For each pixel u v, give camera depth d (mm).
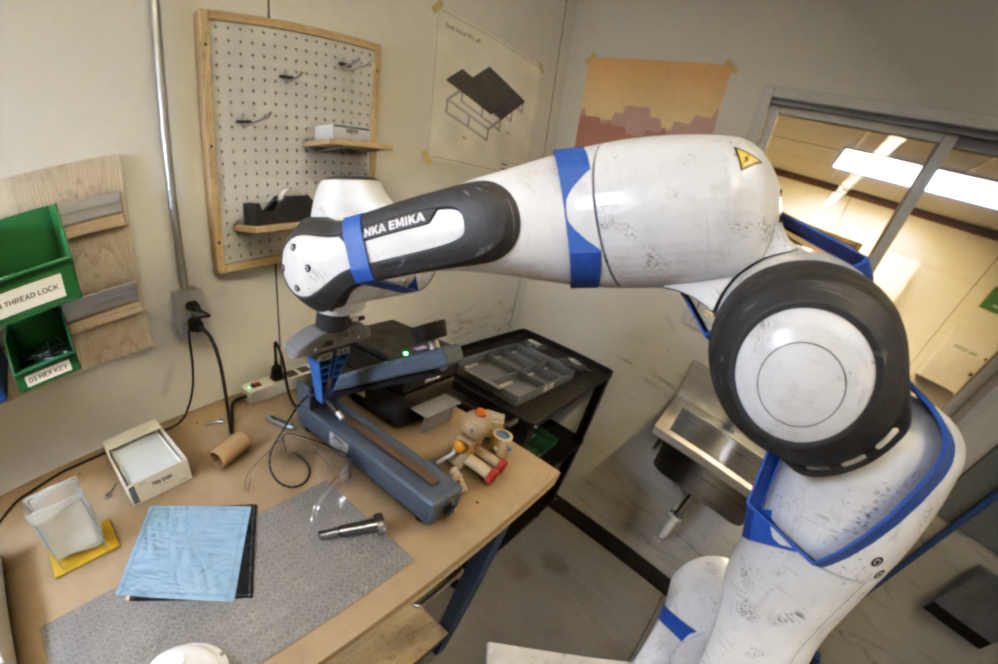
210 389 957
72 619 532
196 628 539
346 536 669
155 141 529
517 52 752
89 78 389
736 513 906
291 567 621
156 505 714
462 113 829
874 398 85
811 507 155
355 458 767
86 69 376
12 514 686
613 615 1512
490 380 1232
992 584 394
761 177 109
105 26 343
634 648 1387
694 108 665
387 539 665
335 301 361
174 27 397
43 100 372
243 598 576
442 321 513
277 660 511
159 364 830
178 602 568
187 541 650
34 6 270
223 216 688
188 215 664
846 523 133
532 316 1611
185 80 477
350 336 571
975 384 390
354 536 669
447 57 682
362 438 765
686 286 186
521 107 909
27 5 264
